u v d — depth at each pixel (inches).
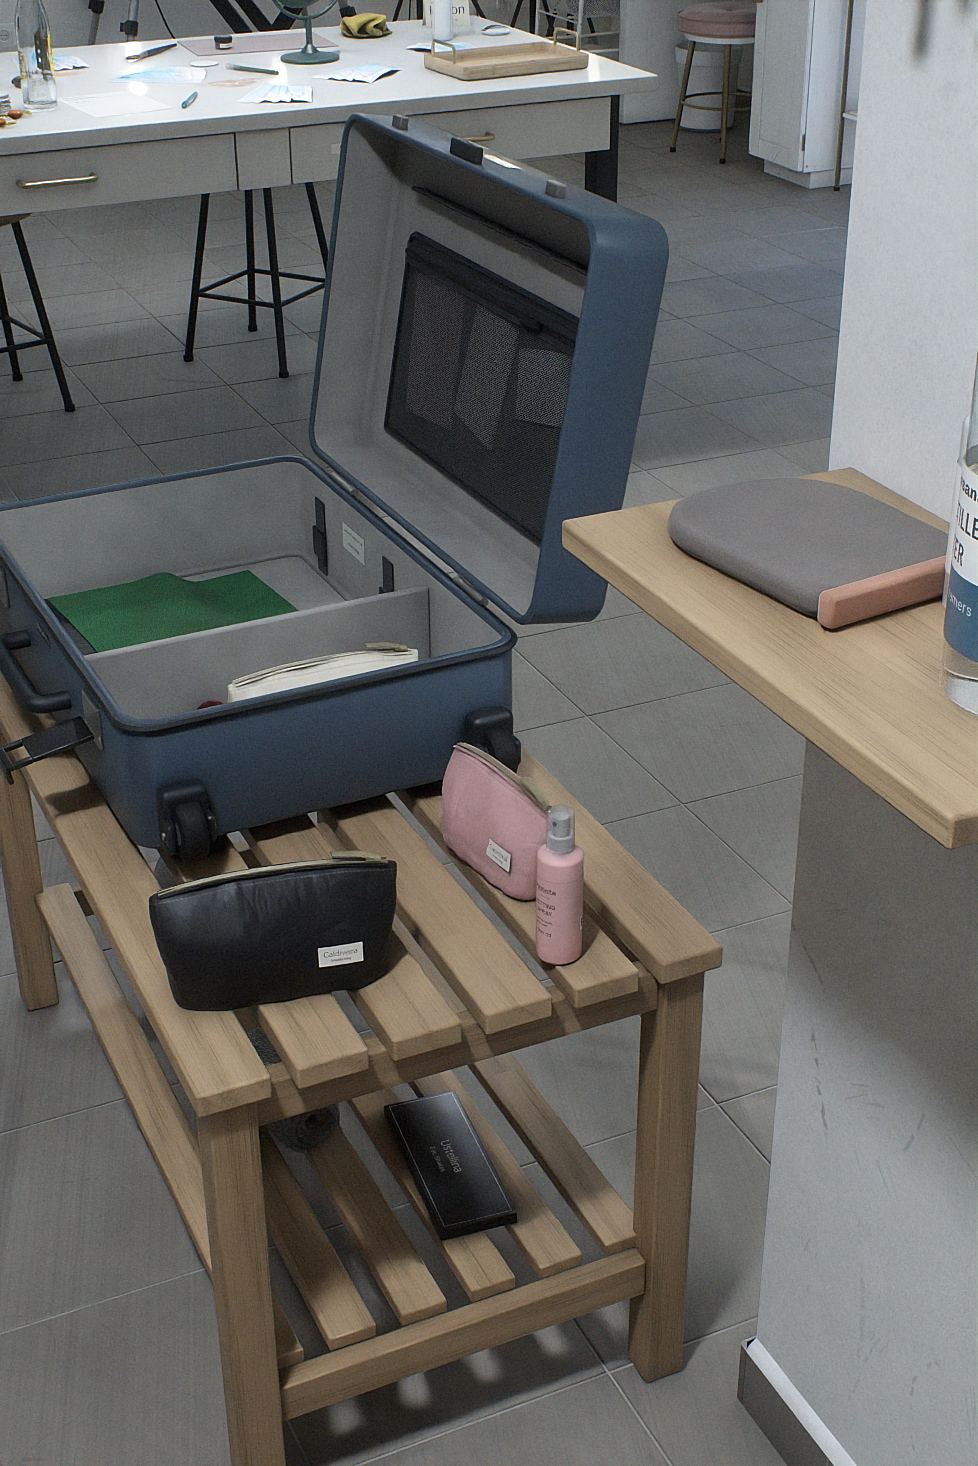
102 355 184.59
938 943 54.53
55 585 85.20
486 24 168.95
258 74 148.41
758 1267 78.35
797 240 220.27
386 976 62.65
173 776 66.58
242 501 87.51
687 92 270.36
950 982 54.38
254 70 148.97
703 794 111.46
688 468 157.20
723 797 111.16
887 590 44.37
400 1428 71.27
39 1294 77.32
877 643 43.59
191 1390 72.92
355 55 155.55
